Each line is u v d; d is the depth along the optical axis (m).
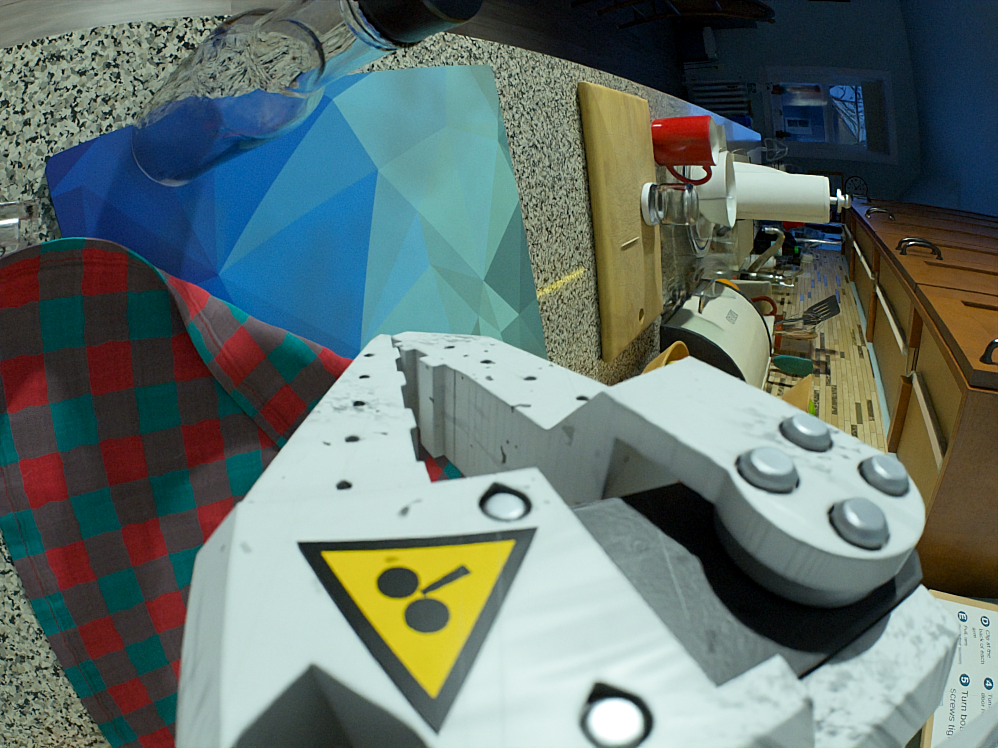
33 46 0.103
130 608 0.175
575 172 0.496
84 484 0.160
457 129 0.336
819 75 3.483
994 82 1.293
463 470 0.087
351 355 0.286
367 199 0.280
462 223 0.355
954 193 2.271
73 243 0.139
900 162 3.348
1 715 0.096
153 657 0.182
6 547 0.123
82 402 0.158
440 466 0.362
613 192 0.544
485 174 0.369
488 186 0.374
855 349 1.144
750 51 3.764
